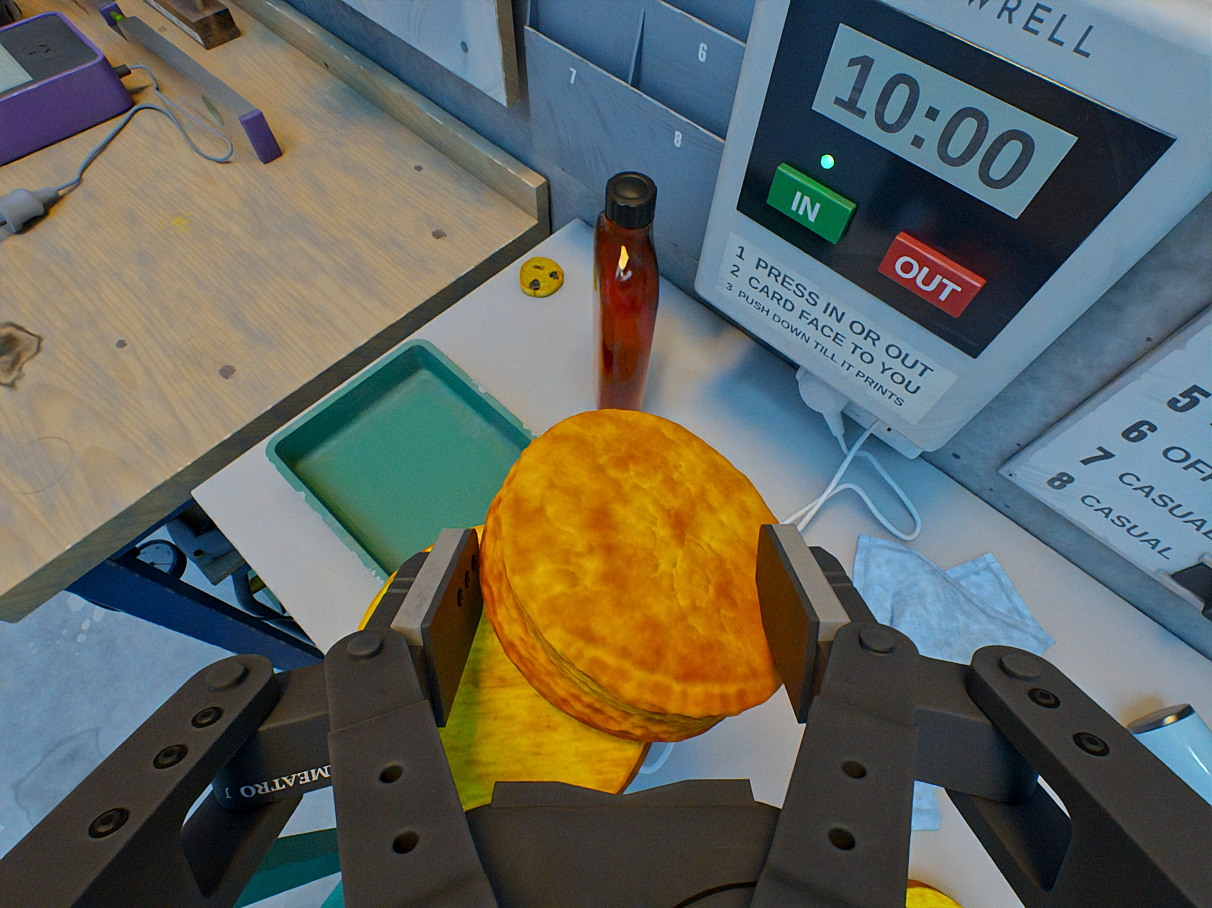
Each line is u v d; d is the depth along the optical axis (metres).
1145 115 0.202
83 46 0.716
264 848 0.089
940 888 0.389
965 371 0.314
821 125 0.281
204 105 0.723
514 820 0.069
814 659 0.105
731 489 0.157
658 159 0.445
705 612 0.130
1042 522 0.494
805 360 0.392
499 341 0.581
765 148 0.310
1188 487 0.382
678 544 0.137
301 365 0.584
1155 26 0.187
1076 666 0.457
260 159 0.711
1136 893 0.064
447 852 0.060
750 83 0.294
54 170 0.699
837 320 0.351
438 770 0.069
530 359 0.572
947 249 0.278
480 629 0.148
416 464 0.513
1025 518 0.504
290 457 0.497
